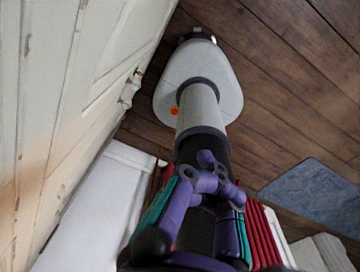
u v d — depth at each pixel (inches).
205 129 16.09
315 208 64.99
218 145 15.36
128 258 2.29
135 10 8.61
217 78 26.80
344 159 50.14
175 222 2.34
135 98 40.39
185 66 25.86
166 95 28.69
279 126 43.96
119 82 13.10
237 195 3.57
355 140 45.99
